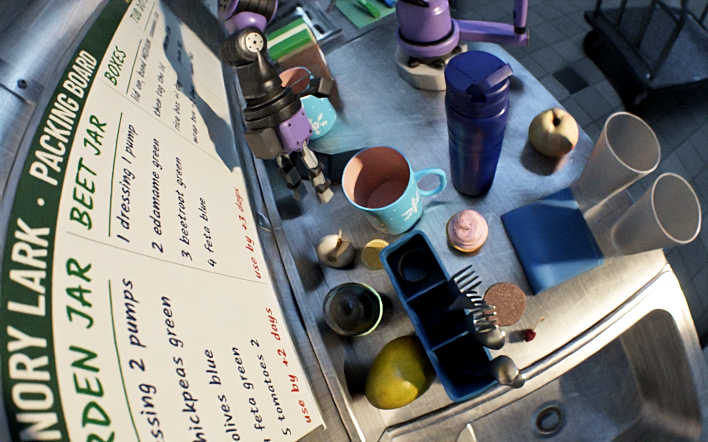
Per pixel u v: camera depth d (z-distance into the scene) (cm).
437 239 45.4
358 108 58.4
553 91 133.5
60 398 8.0
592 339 32.2
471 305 30.0
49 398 7.4
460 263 43.1
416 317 36.5
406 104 54.8
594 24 106.0
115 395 11.0
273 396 23.2
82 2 19.1
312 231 53.4
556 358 33.5
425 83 52.4
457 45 49.7
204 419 15.5
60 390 8.2
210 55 50.6
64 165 13.8
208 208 29.3
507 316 37.2
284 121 30.9
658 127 103.7
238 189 37.9
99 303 13.1
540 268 36.7
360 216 51.1
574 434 40.9
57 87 14.2
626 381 39.9
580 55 132.3
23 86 11.4
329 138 58.5
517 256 40.3
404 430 37.8
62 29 16.0
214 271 25.4
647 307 29.6
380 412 40.0
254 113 29.9
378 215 39.1
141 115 24.1
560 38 140.1
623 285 32.4
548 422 44.1
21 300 8.3
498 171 45.0
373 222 43.3
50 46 14.5
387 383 32.2
